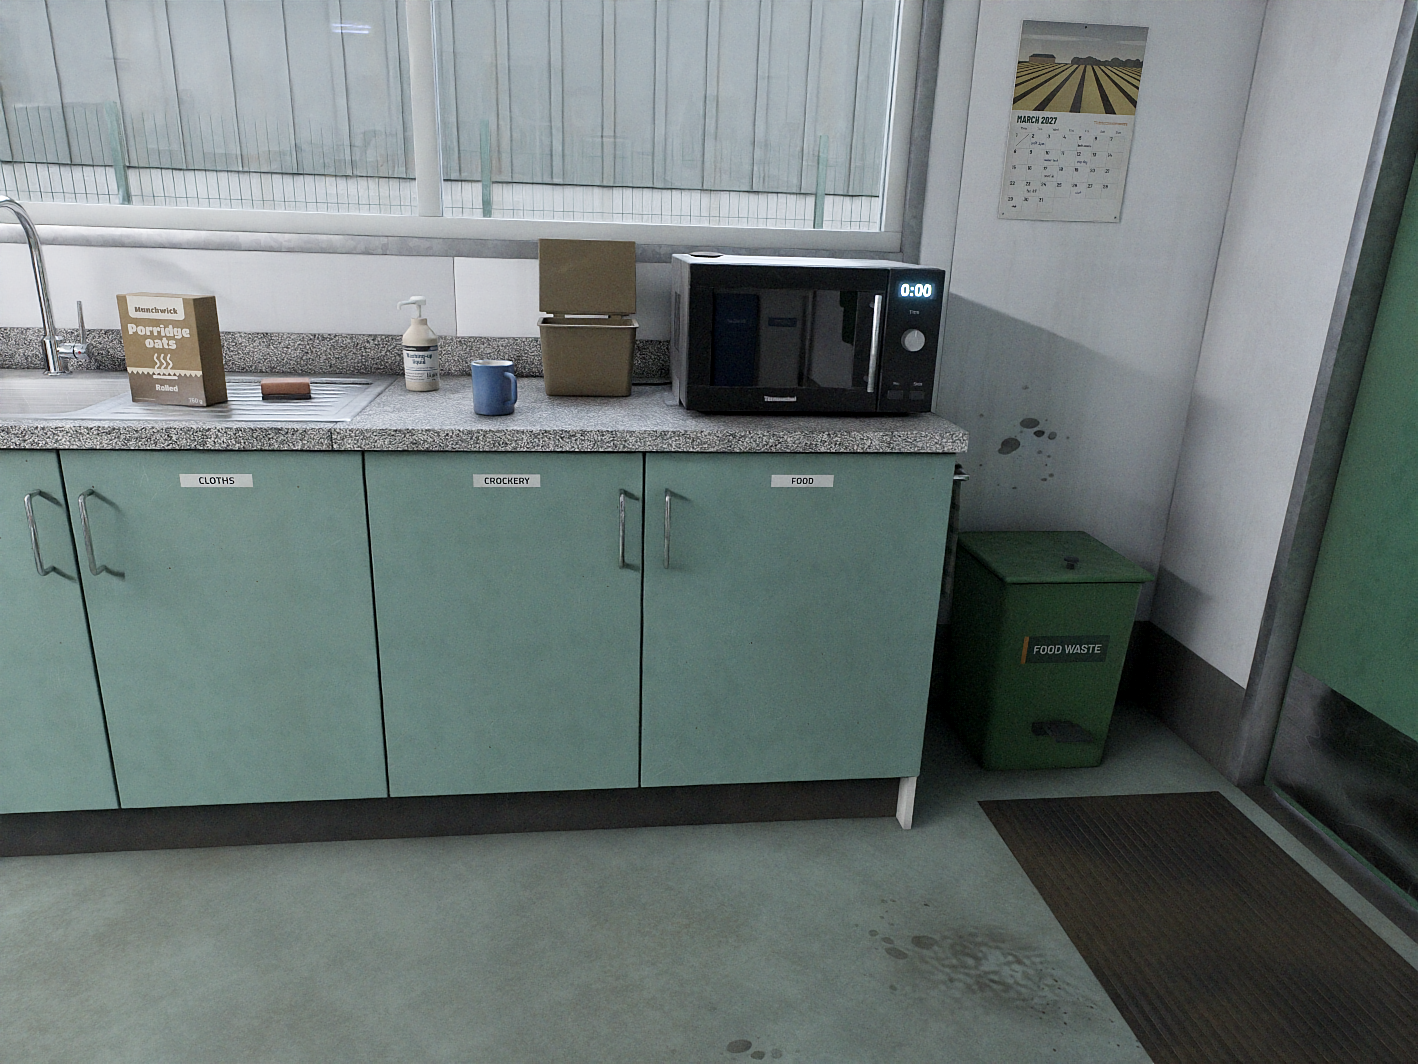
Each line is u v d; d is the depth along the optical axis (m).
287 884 1.890
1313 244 2.084
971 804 2.226
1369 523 2.016
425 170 2.136
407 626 1.822
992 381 2.422
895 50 2.211
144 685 1.796
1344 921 1.886
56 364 2.042
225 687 1.816
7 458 1.644
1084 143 2.263
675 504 1.811
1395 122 1.883
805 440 1.782
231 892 1.864
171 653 1.783
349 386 2.082
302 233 2.148
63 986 1.632
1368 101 1.939
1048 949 1.788
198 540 1.725
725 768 2.000
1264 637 2.232
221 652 1.794
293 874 1.919
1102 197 2.307
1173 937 1.822
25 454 1.646
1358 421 2.043
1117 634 2.274
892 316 1.846
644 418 1.839
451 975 1.679
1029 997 1.675
